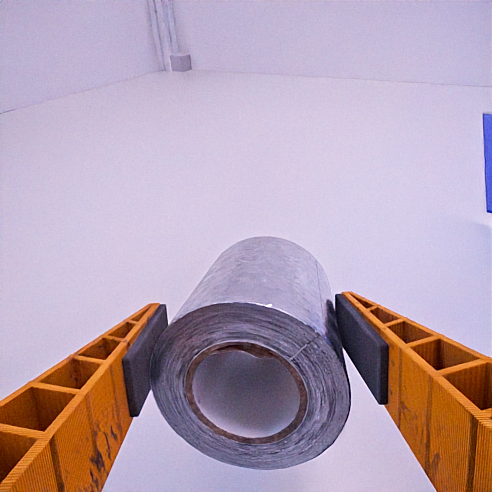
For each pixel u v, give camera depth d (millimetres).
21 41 565
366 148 372
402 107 495
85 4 642
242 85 665
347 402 68
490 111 462
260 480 121
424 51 591
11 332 181
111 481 123
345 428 134
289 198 288
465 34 552
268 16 688
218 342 69
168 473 124
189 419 77
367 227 247
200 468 125
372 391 71
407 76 624
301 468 124
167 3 767
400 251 223
